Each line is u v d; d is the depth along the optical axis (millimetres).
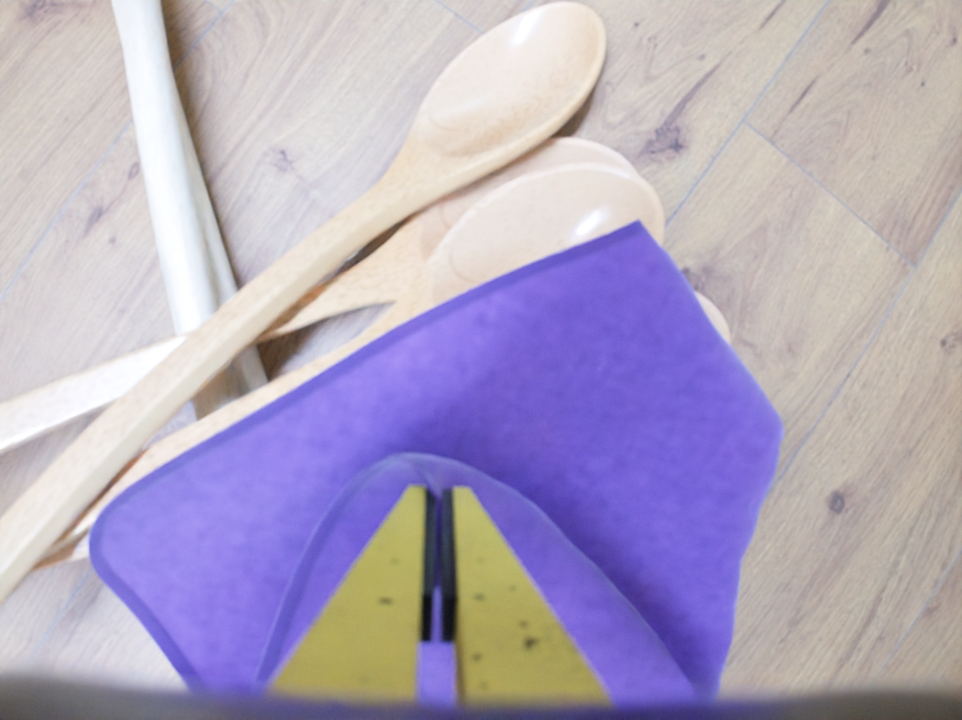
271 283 141
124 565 138
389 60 183
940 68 190
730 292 184
